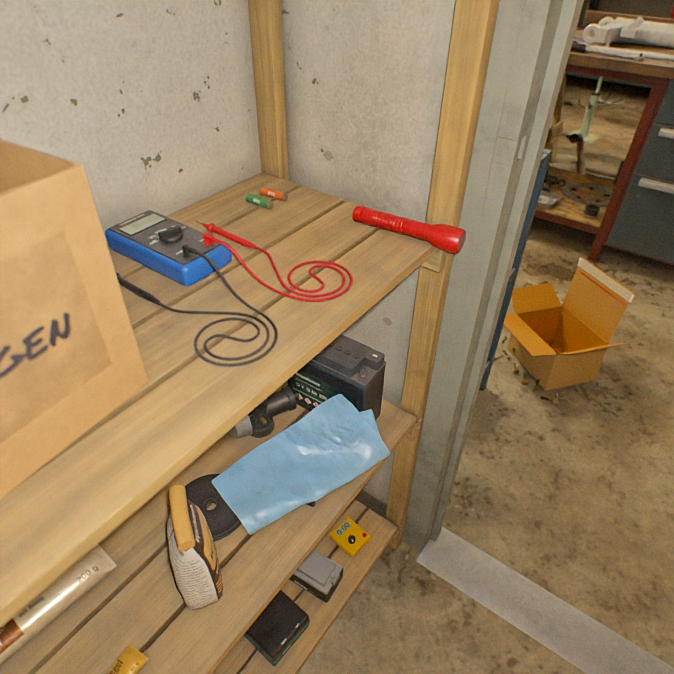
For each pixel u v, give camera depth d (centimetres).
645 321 220.2
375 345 108.1
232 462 97.2
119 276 67.4
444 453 113.0
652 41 221.2
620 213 235.5
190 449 47.7
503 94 67.9
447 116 70.3
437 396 104.8
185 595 72.9
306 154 92.8
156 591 78.9
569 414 179.4
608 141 388.4
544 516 149.3
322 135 88.6
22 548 40.2
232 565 82.1
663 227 228.0
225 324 61.7
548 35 63.6
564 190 271.9
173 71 74.2
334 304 65.0
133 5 66.0
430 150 78.2
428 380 101.1
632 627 126.6
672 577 136.2
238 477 91.1
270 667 108.4
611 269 251.4
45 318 41.1
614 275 247.3
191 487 92.1
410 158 80.9
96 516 42.3
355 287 67.9
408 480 120.4
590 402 183.8
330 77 81.9
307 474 93.4
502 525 147.0
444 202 77.3
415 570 136.8
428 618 127.6
